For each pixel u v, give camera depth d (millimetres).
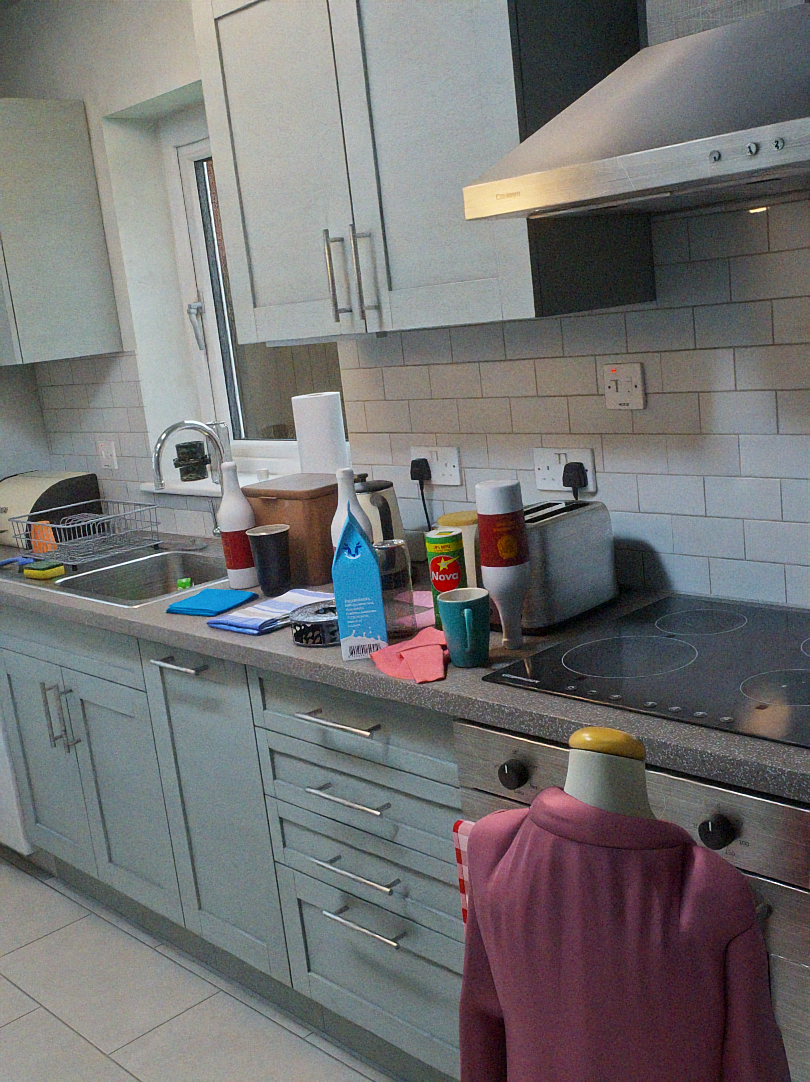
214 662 2367
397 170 2050
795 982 1459
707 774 1489
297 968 2396
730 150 1430
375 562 1997
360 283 2113
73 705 2889
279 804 2308
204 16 2325
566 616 2065
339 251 2192
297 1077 2385
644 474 2209
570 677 1795
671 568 2212
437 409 2567
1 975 2903
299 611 2204
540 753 1693
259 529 2588
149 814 2740
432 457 2597
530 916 1170
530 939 1175
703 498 2127
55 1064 2521
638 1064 1131
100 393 3606
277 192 2296
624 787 1156
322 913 2202
